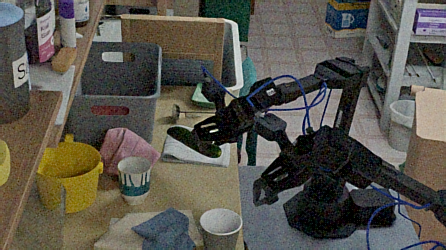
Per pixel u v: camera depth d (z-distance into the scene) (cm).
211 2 474.4
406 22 363.5
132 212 173.7
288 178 133.9
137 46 220.8
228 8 476.8
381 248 189.2
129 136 186.4
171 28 221.1
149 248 160.3
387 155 372.3
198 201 179.1
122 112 212.8
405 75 383.6
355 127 395.8
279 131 134.4
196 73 235.1
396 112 367.9
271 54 473.3
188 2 405.9
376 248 189.1
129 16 218.9
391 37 428.0
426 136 255.4
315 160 128.5
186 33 222.5
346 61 180.9
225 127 168.0
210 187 184.5
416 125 262.7
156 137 204.3
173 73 234.8
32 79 159.5
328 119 401.9
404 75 383.6
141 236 164.8
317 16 537.0
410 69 390.5
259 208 201.4
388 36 429.2
